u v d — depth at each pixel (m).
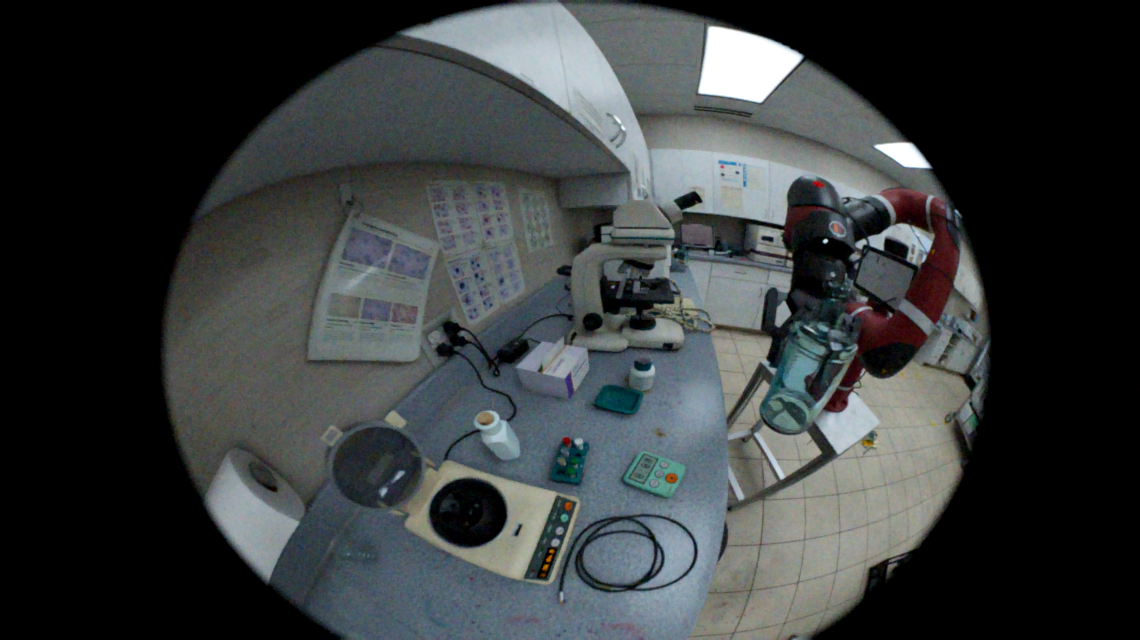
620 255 0.512
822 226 0.138
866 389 1.170
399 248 0.333
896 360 0.185
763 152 1.183
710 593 0.428
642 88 0.785
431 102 0.101
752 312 1.967
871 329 0.255
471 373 0.592
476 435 0.439
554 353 0.523
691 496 0.291
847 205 0.184
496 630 0.097
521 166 0.531
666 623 0.101
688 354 0.614
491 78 0.085
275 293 0.153
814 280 0.171
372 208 0.261
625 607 0.140
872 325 0.254
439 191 0.376
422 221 0.374
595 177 0.772
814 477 0.787
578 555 0.224
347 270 0.253
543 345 0.579
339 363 0.280
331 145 0.086
